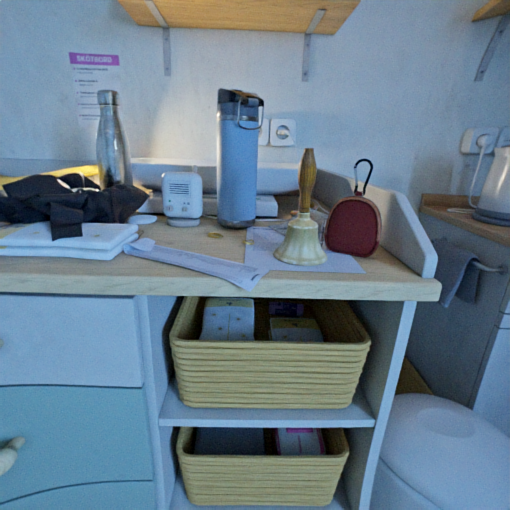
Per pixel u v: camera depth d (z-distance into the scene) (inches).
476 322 32.15
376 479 26.10
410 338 44.98
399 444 24.64
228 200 23.60
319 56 37.16
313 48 36.87
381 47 36.93
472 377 32.52
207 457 22.07
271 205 28.22
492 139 38.45
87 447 19.77
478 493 22.41
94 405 18.66
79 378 17.99
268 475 22.86
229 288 15.67
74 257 17.48
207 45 36.59
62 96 38.04
